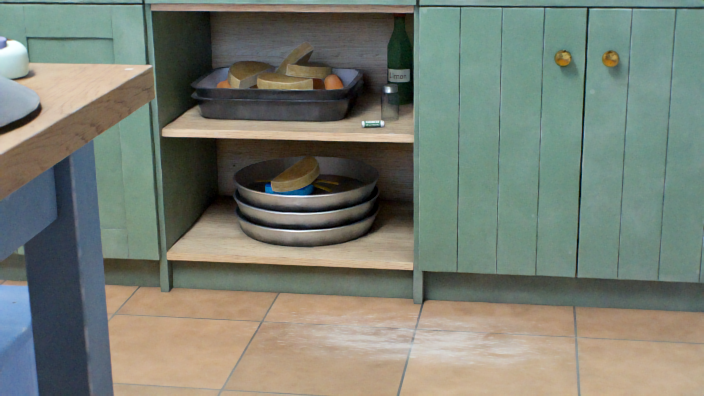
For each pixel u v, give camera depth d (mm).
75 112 1030
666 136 2387
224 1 2451
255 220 2709
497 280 2587
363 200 2723
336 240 2690
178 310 2587
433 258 2543
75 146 1032
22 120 993
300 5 2447
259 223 2704
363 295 2648
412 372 2270
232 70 2731
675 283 2524
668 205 2427
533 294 2583
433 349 2370
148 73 1219
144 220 2626
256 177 2897
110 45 2527
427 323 2498
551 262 2504
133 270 2722
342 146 2991
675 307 2540
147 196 2608
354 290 2648
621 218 2452
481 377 2244
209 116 2677
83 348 1186
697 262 2453
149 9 2501
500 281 2586
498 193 2479
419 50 2417
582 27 2350
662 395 2161
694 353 2334
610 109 2389
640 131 2392
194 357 2350
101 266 1213
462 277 2598
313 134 2545
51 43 2547
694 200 2416
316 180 2762
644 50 2343
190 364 2319
